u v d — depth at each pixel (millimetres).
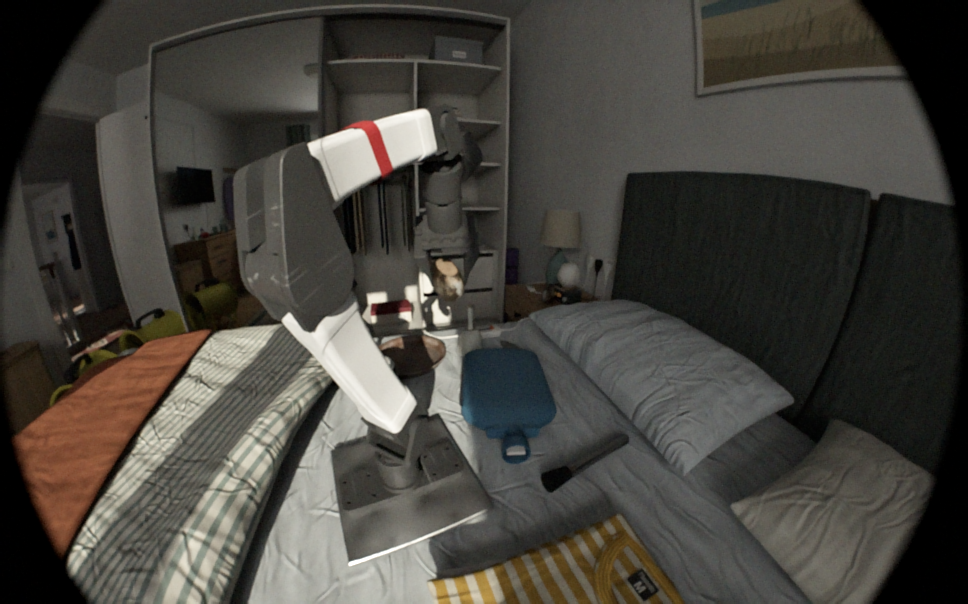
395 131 261
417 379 700
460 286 498
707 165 729
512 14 1643
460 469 430
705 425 402
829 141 364
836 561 138
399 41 1608
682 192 778
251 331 751
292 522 329
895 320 258
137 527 190
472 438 523
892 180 248
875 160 273
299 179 164
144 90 1204
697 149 749
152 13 707
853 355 349
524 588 248
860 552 123
